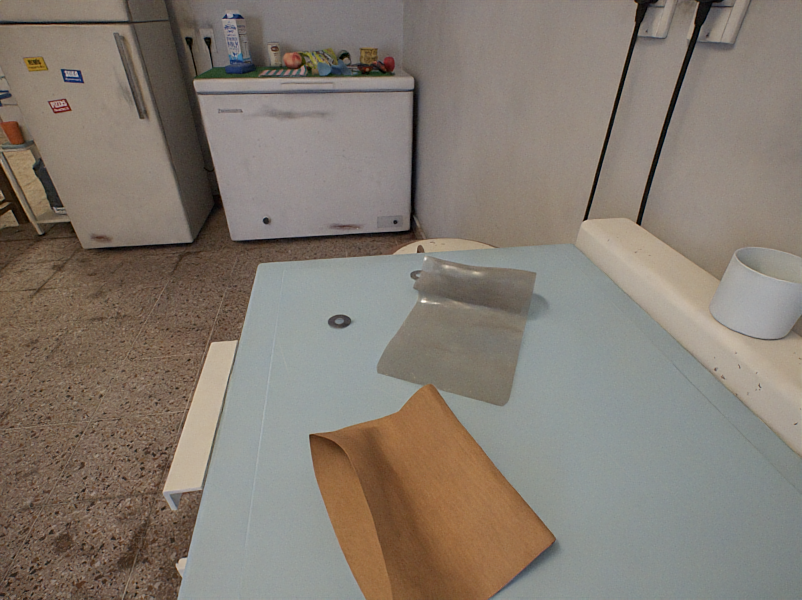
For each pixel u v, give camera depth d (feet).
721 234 1.737
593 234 1.869
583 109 2.615
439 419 1.012
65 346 5.611
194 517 3.742
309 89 6.689
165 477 4.059
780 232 1.500
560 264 1.794
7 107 7.019
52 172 6.814
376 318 1.467
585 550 0.839
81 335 5.803
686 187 1.892
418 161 7.811
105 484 3.989
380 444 1.021
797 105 1.409
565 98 2.804
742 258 1.305
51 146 6.605
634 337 1.395
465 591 0.765
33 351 5.522
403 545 0.768
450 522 0.867
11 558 3.435
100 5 5.745
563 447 1.039
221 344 1.362
